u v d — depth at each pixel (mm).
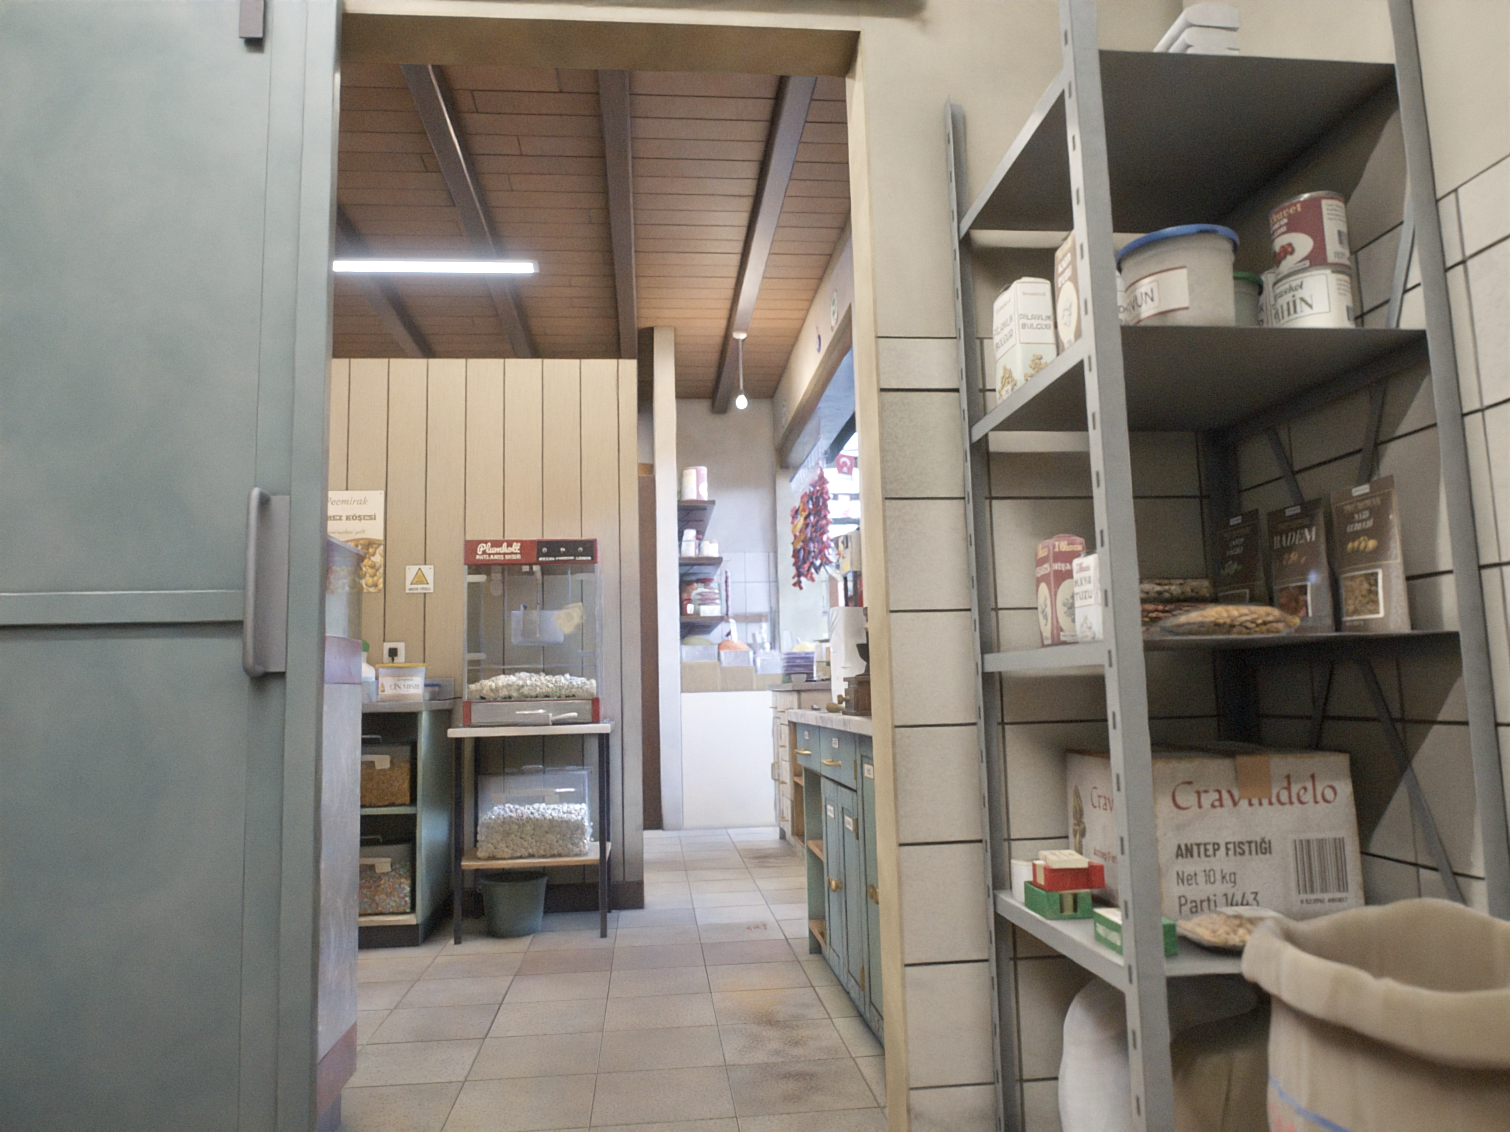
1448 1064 854
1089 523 1872
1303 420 1677
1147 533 1880
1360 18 1519
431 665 4221
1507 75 1259
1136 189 1757
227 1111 1562
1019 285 1647
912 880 1762
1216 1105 1268
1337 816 1442
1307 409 1646
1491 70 1283
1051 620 1557
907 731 1793
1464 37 1325
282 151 1753
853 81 2020
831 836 2862
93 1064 1552
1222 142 1607
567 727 3756
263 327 1713
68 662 1619
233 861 1607
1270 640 1443
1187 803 1430
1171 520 1888
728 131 4523
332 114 1758
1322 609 1525
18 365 1666
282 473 1687
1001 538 1852
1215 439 1903
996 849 1770
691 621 6772
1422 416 1415
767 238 5313
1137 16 2009
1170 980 1584
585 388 4425
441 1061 2481
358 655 2247
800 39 1968
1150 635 1625
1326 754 1454
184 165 1733
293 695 1635
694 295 6400
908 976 1742
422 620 4240
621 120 4175
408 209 5160
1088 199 1325
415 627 4234
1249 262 1818
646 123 4441
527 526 4329
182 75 1752
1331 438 1608
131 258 1706
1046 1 1993
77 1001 1560
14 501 1640
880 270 1891
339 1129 2095
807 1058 2442
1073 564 1522
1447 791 1379
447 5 1871
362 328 6802
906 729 1793
